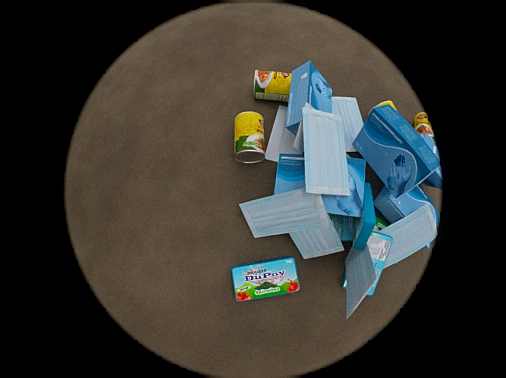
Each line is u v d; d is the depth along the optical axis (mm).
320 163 310
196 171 437
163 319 363
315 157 311
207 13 581
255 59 516
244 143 374
